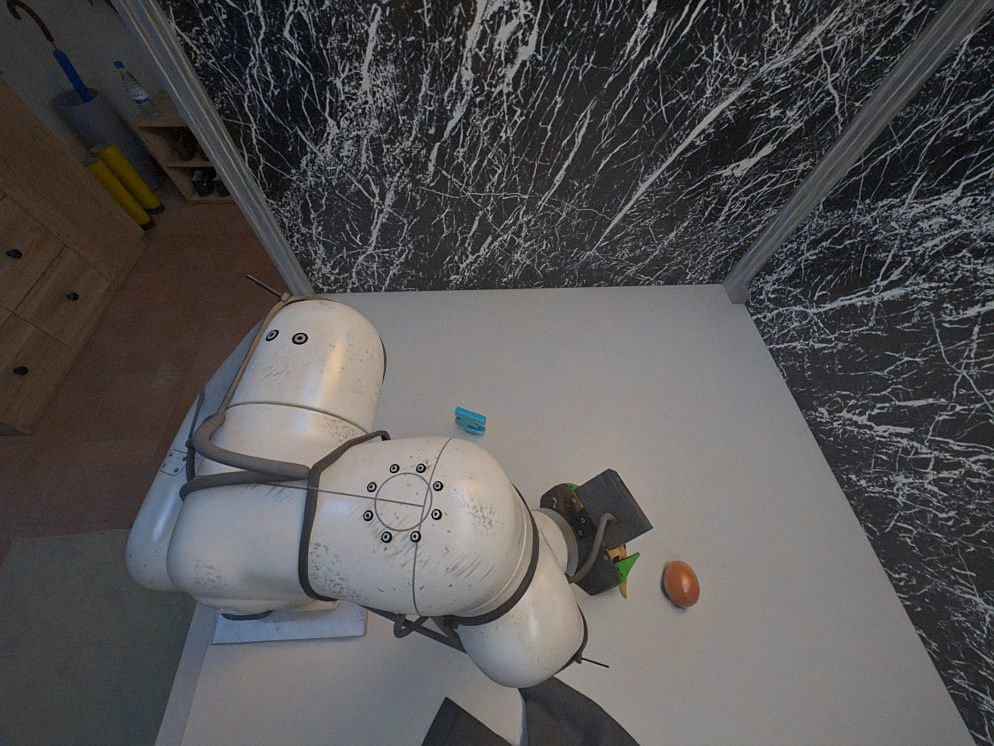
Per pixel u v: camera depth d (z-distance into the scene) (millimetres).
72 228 1617
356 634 482
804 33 451
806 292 652
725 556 548
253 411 183
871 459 554
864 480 565
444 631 259
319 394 194
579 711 448
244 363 204
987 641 434
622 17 430
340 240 682
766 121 536
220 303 1827
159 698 1073
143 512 295
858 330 567
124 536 1288
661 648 491
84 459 1425
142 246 1999
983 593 436
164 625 1161
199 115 471
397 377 695
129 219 1891
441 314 773
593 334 752
